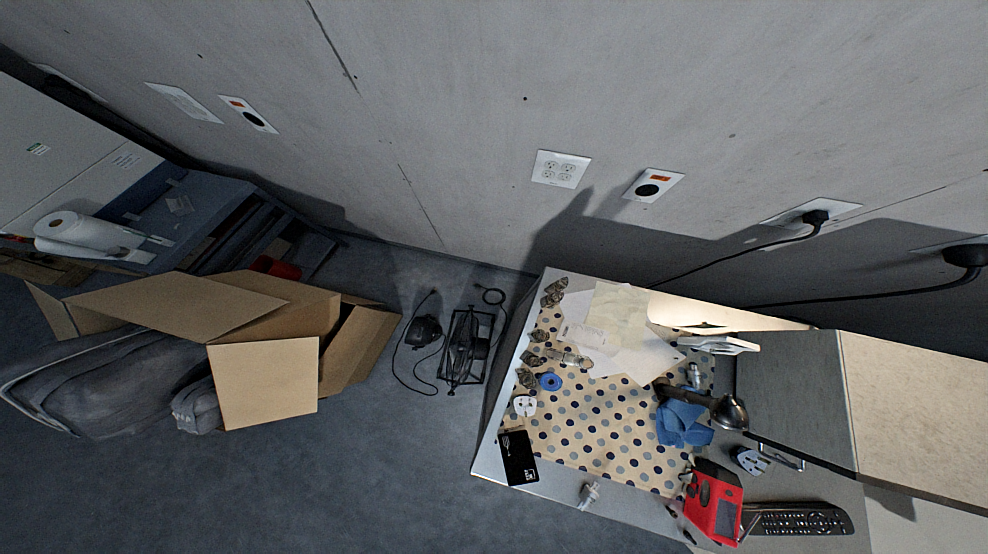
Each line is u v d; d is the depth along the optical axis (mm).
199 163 1259
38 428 1410
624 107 458
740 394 553
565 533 1209
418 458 1337
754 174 525
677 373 589
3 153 737
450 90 514
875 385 405
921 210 508
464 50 433
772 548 465
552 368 596
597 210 791
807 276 855
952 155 401
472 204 958
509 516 1236
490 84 480
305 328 958
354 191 1115
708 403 439
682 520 482
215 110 787
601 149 561
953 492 349
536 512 1242
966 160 403
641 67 392
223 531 1223
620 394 572
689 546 912
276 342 721
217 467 1329
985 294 712
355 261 1826
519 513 1241
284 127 782
